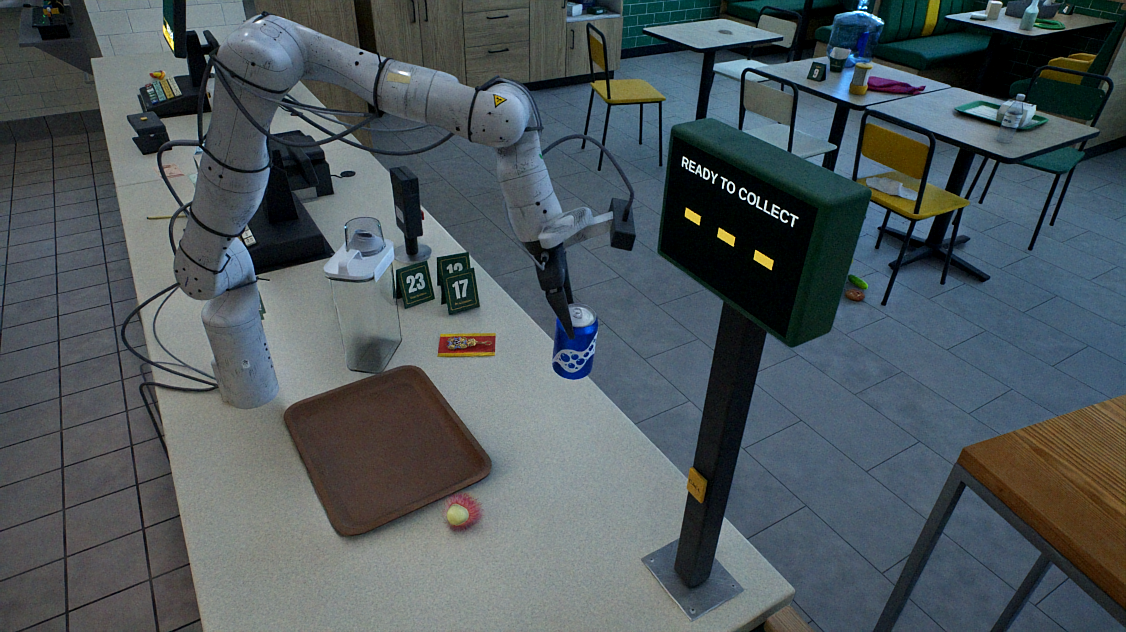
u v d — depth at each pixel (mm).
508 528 1098
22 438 2467
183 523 1090
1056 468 1137
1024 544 2215
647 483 1183
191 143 974
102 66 3085
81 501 2247
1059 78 4923
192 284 1134
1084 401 2801
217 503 1122
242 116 909
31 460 2384
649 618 979
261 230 1748
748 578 1036
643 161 4745
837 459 2497
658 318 3198
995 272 3636
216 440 1237
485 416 1308
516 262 3579
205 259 1095
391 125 5180
